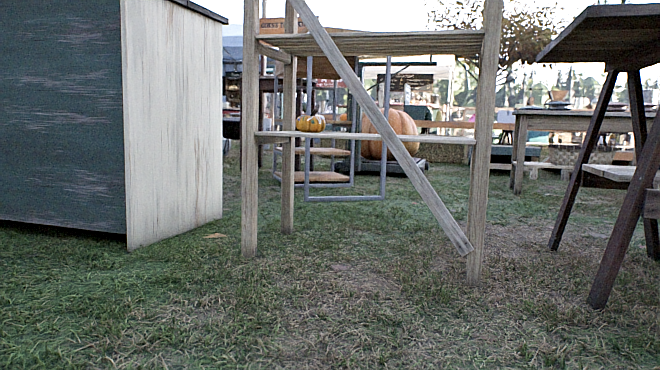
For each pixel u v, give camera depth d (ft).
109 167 4.904
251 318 3.356
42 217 5.261
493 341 3.125
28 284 3.890
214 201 6.570
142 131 4.984
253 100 4.652
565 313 3.636
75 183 5.063
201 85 6.037
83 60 4.831
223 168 13.302
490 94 3.998
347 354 2.851
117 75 4.732
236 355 2.816
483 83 4.003
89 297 3.601
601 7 3.287
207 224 6.332
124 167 4.851
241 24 37.588
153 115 5.143
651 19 3.320
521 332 3.275
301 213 7.320
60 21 4.854
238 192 9.242
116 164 4.873
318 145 29.631
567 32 3.937
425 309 3.646
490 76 3.980
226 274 4.299
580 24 3.548
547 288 4.261
